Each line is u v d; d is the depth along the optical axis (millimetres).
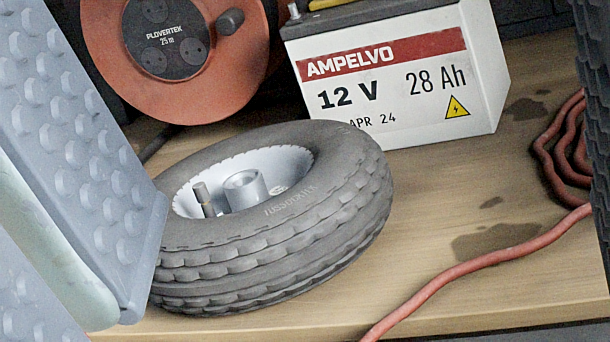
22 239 91
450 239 713
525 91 919
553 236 624
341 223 714
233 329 724
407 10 857
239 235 713
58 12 1451
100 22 1148
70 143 93
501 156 808
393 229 771
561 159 730
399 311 633
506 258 633
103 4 1135
